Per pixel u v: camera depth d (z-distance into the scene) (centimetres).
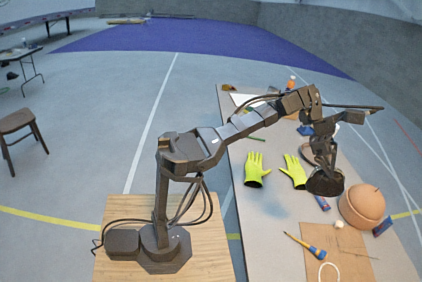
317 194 47.7
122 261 57.0
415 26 352.9
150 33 796.3
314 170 46.7
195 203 80.2
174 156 36.1
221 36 880.6
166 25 1076.5
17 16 392.5
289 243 64.1
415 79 380.5
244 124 41.5
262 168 94.0
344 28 655.4
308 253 60.6
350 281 51.4
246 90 168.4
